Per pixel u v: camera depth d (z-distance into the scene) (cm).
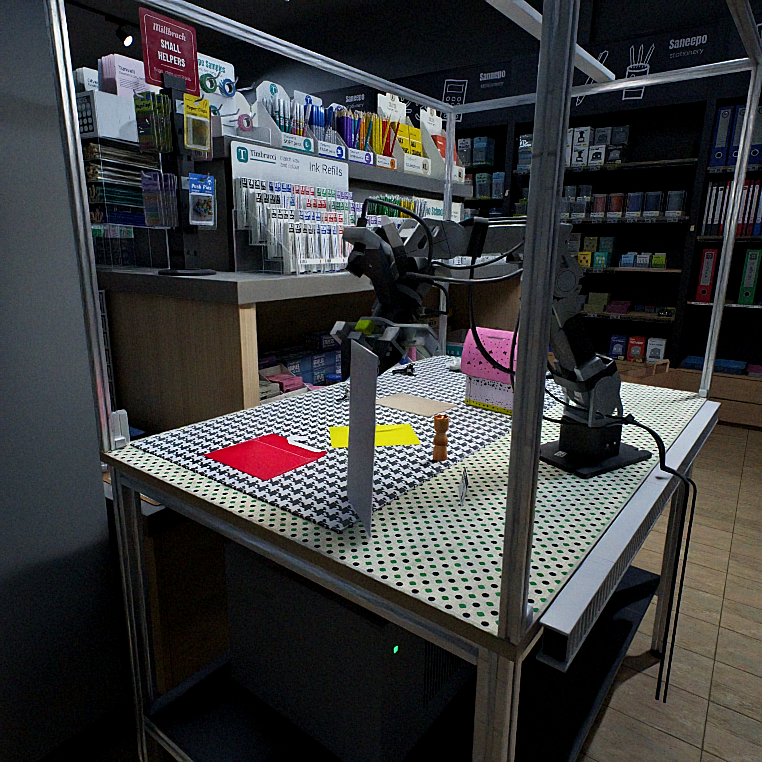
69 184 86.3
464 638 56.4
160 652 123.2
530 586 60.3
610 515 76.4
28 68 93.6
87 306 90.0
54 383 103.9
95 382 93.1
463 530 71.7
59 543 109.2
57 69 82.0
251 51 551.3
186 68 134.2
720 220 339.4
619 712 136.5
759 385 336.4
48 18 81.0
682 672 149.6
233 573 107.7
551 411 123.1
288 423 111.6
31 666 108.4
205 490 82.2
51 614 110.0
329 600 91.7
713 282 366.7
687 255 344.1
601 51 350.3
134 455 95.1
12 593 103.5
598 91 139.8
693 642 160.8
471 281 71.6
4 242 94.1
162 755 113.2
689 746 128.0
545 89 41.2
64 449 107.2
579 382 89.6
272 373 169.0
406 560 64.8
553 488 84.4
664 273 355.6
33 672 108.9
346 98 460.4
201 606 129.9
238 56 561.9
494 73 389.4
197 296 130.4
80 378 107.7
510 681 54.7
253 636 107.4
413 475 87.6
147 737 109.6
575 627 55.8
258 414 117.1
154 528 113.5
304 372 183.5
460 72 402.8
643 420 117.8
